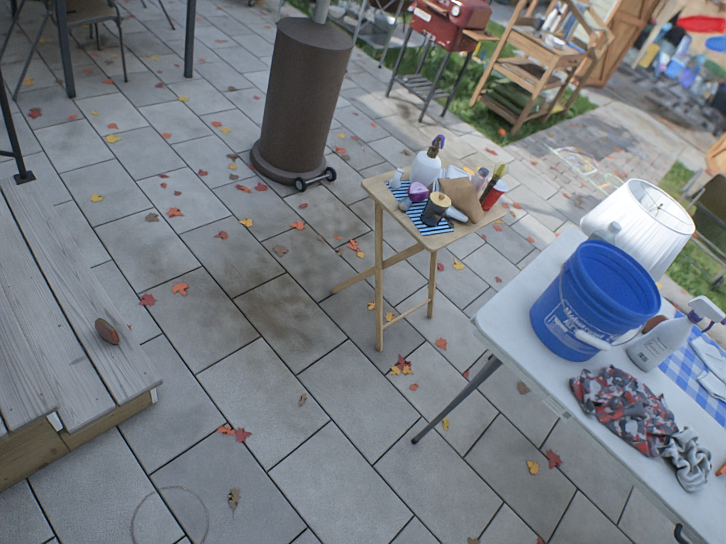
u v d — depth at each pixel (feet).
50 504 3.698
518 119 12.073
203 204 6.948
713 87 30.923
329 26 6.459
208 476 4.334
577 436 5.962
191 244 6.323
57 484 3.833
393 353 6.047
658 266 6.012
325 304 6.286
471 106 12.893
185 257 6.135
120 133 7.568
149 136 7.733
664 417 3.317
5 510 3.514
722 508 2.892
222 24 12.120
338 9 11.960
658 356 3.522
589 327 3.173
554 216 9.954
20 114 7.172
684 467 2.950
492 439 5.564
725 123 26.990
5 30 9.009
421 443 5.257
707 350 4.064
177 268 5.968
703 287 10.017
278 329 5.766
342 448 4.944
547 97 13.906
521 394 6.195
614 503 5.375
